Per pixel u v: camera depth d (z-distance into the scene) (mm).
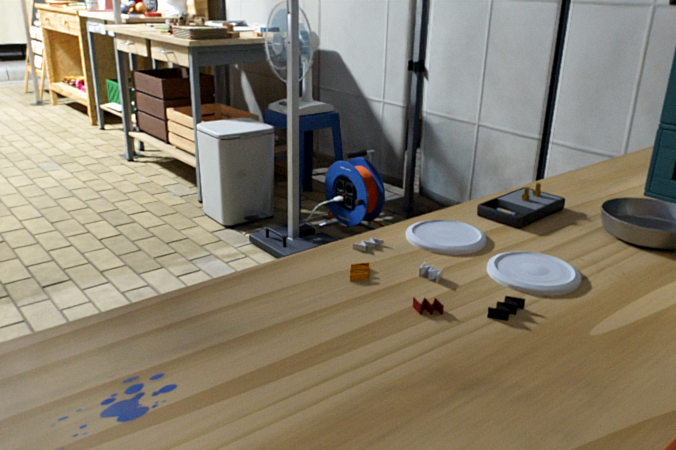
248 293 449
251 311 425
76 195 2983
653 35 1825
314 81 3199
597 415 330
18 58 6850
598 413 332
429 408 332
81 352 374
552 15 2072
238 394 340
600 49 1960
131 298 2037
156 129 3280
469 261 511
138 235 2537
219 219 2639
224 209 2595
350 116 3039
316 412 327
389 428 317
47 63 4900
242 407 329
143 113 3372
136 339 389
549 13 2079
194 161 2951
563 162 2152
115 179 3230
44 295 2043
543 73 2145
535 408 334
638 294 462
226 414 324
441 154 2608
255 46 2852
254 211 2673
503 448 305
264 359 372
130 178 3253
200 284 461
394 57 2722
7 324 1868
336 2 2935
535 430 318
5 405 326
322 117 2700
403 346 388
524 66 2198
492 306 440
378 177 2472
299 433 311
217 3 3786
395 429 316
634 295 461
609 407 337
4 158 3555
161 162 3547
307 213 2823
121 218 2710
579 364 374
